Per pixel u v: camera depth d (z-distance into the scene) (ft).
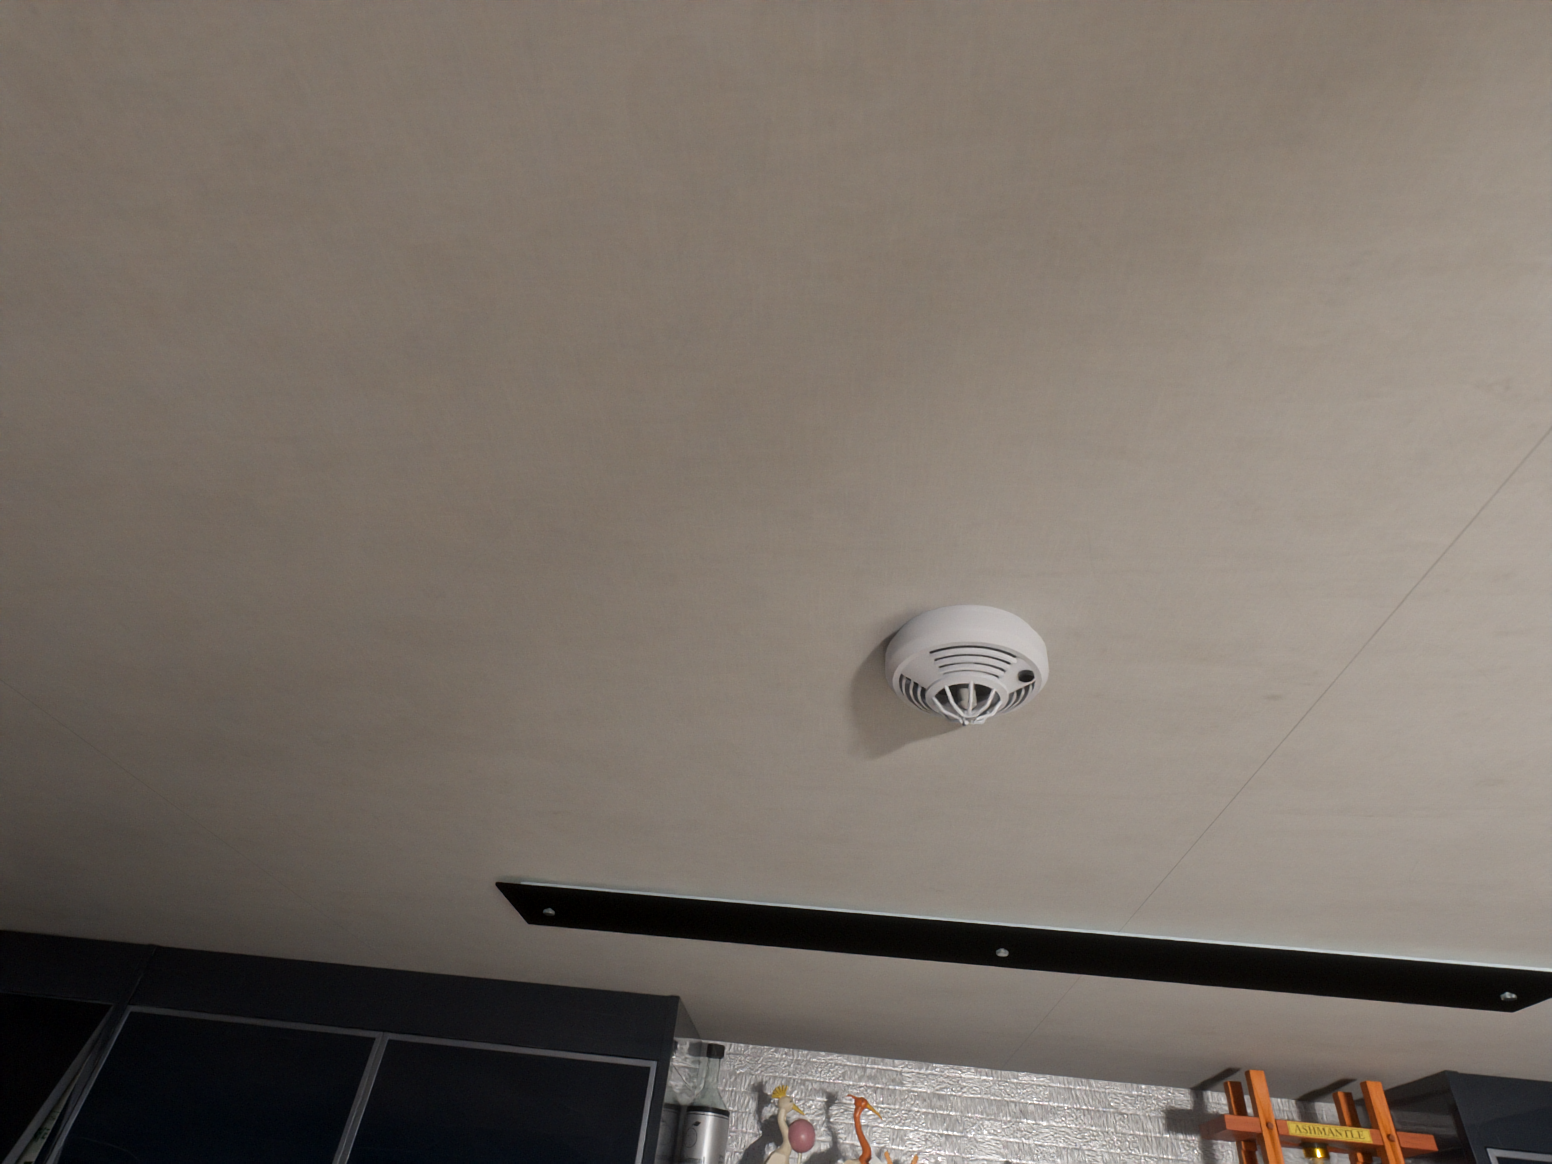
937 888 3.036
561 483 1.611
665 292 1.270
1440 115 0.988
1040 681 1.797
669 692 2.167
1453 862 2.473
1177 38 0.955
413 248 1.255
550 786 2.688
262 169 1.184
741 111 1.061
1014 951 3.350
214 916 4.352
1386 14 0.919
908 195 1.121
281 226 1.249
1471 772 2.084
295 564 1.900
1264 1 0.921
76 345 1.467
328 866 3.535
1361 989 3.292
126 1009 4.761
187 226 1.265
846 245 1.184
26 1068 4.523
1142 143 1.044
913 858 2.846
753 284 1.245
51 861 3.886
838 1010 4.566
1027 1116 5.189
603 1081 4.431
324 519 1.766
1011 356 1.296
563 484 1.613
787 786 2.519
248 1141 4.341
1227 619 1.726
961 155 1.076
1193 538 1.558
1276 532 1.525
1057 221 1.129
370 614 2.026
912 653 1.767
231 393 1.517
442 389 1.460
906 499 1.553
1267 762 2.142
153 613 2.122
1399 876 2.581
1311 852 2.513
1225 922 3.015
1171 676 1.897
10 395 1.578
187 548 1.894
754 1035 5.272
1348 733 2.004
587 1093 4.401
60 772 3.019
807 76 1.023
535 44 1.025
